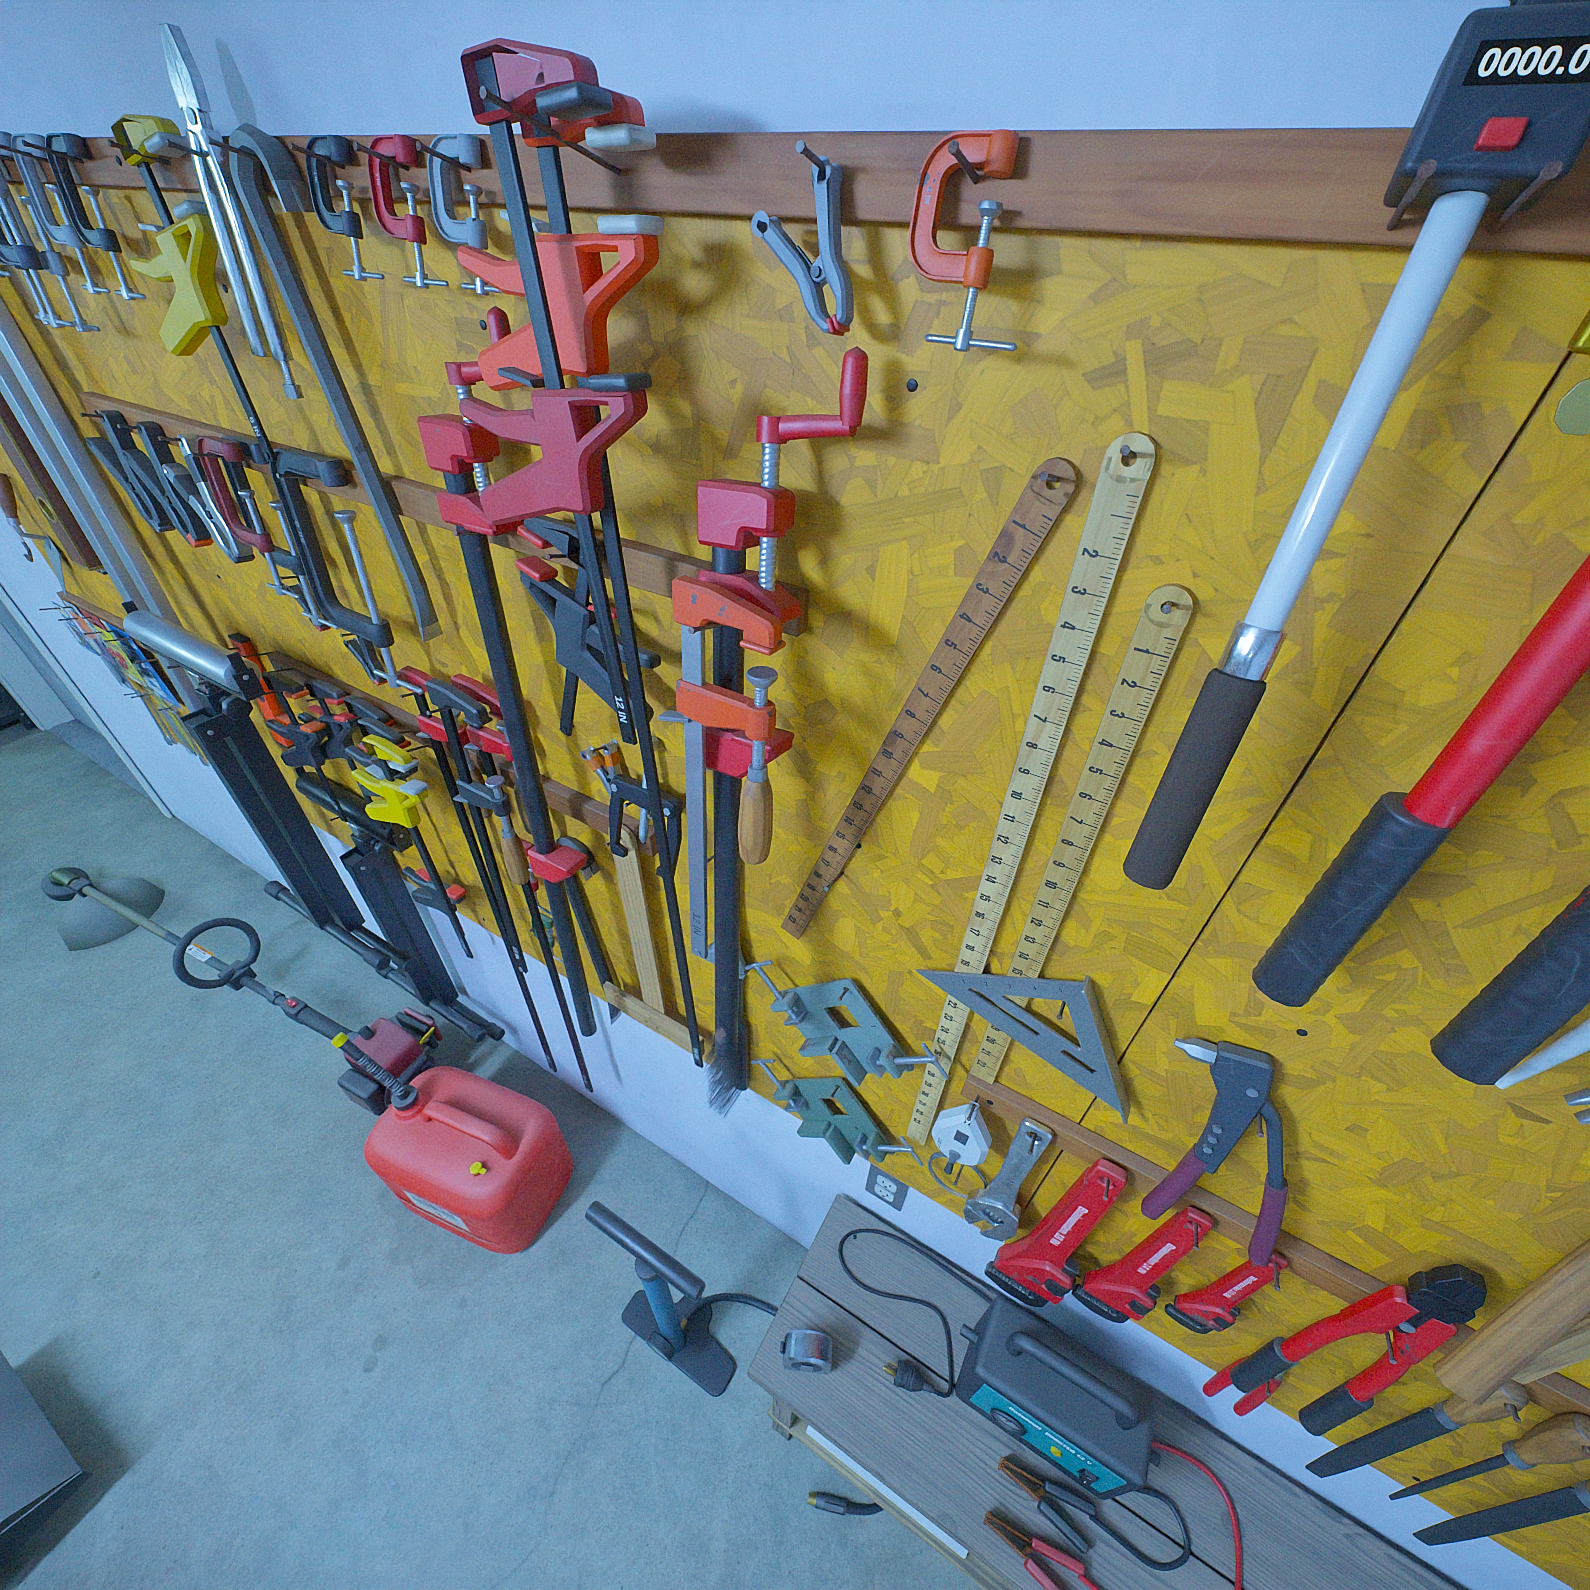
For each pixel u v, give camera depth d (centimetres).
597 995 134.3
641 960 108.9
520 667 86.0
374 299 64.9
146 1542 120.0
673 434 56.4
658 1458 130.2
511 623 81.9
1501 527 34.7
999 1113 82.7
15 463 114.3
